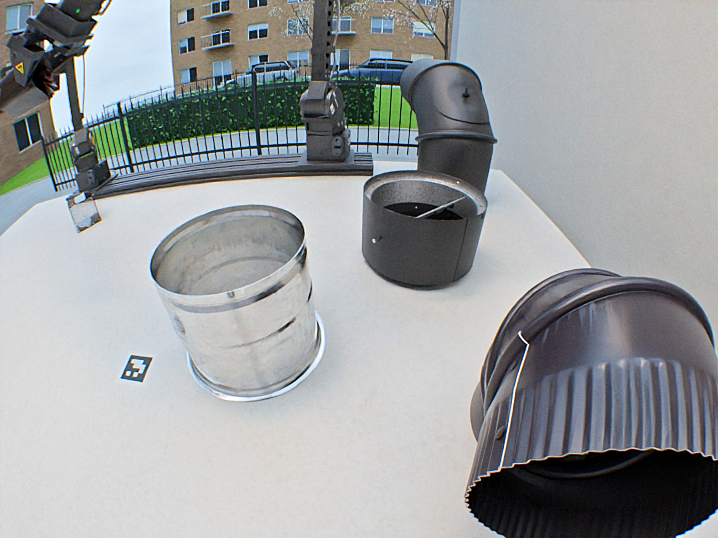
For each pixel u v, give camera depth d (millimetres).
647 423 70
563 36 771
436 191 504
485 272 479
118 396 273
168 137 4569
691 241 455
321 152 735
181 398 288
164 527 178
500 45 1283
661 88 440
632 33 455
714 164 348
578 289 145
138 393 282
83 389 268
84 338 328
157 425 258
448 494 231
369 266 478
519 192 757
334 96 632
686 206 459
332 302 416
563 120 924
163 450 238
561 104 913
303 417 288
